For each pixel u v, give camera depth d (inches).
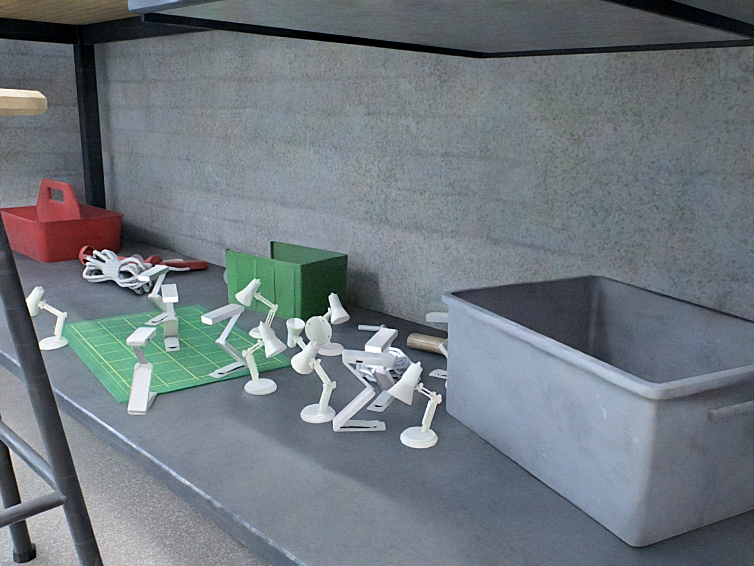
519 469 34.29
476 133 52.81
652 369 40.42
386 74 58.20
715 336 36.45
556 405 31.51
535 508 30.92
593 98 45.89
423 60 55.24
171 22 31.05
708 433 28.32
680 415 27.27
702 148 41.62
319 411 39.47
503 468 34.36
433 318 45.31
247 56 70.94
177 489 33.26
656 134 43.39
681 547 28.32
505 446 35.47
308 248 62.89
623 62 44.12
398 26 32.90
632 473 27.70
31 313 49.56
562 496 31.94
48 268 74.59
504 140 51.18
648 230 44.70
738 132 40.11
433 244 57.54
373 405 41.28
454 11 27.69
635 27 31.58
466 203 54.51
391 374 43.85
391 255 61.11
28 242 78.58
